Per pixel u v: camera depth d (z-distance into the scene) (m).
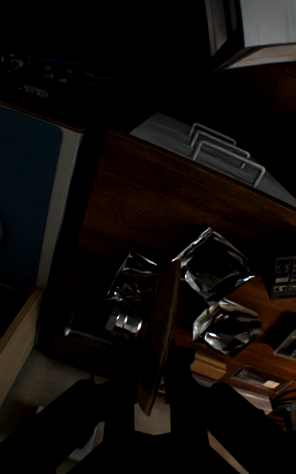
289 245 0.419
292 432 0.647
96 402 0.123
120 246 0.496
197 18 0.832
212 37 0.756
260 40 0.356
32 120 0.391
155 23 0.858
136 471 0.087
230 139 0.722
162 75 0.949
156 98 0.995
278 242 0.433
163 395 0.750
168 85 0.965
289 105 0.940
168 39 0.881
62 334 0.659
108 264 0.522
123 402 0.118
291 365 0.615
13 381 0.601
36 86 0.348
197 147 0.462
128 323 0.509
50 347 0.697
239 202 0.421
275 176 0.931
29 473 0.088
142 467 0.088
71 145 0.407
